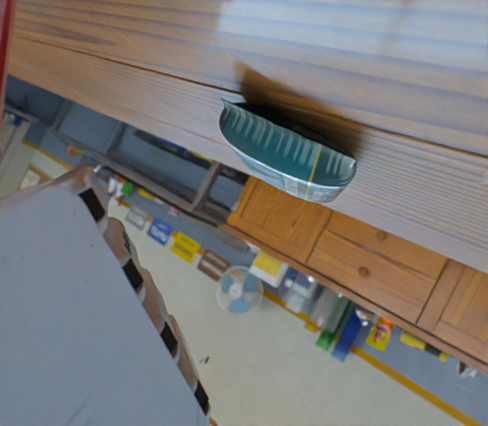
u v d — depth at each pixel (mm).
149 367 90
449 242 275
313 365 2249
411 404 1947
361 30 85
